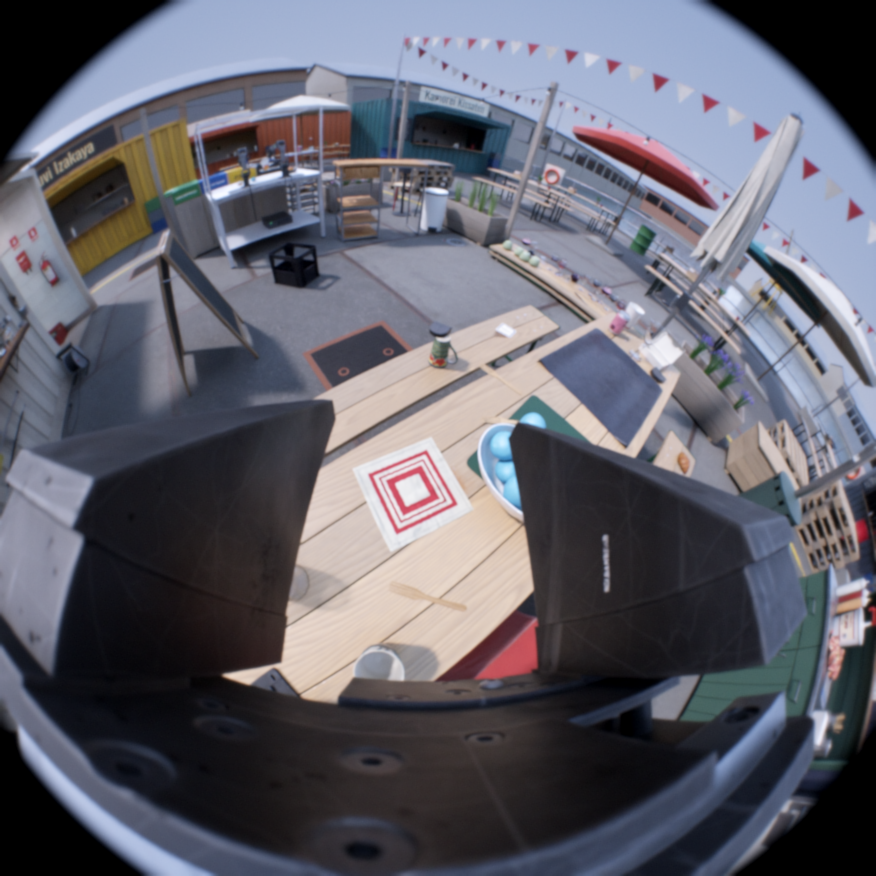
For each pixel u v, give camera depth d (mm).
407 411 1629
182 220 1877
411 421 680
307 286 2162
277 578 56
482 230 2961
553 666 56
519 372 830
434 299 2265
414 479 606
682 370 2035
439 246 2935
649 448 1827
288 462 63
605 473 54
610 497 51
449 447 668
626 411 839
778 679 418
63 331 1412
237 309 1915
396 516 560
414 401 1087
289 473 64
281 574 59
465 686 53
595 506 56
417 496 588
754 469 1600
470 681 59
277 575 57
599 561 51
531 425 100
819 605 450
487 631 471
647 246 5526
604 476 54
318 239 2743
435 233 3182
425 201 2838
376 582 490
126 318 1743
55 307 1158
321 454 92
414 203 4005
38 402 746
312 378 1648
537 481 86
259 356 1681
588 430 762
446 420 697
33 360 674
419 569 516
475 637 462
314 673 381
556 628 60
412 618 467
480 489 638
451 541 553
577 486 64
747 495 1167
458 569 526
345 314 2004
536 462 88
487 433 566
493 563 542
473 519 583
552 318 2447
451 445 667
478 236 3066
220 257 2422
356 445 1471
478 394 756
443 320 2121
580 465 64
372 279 2321
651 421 845
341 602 460
